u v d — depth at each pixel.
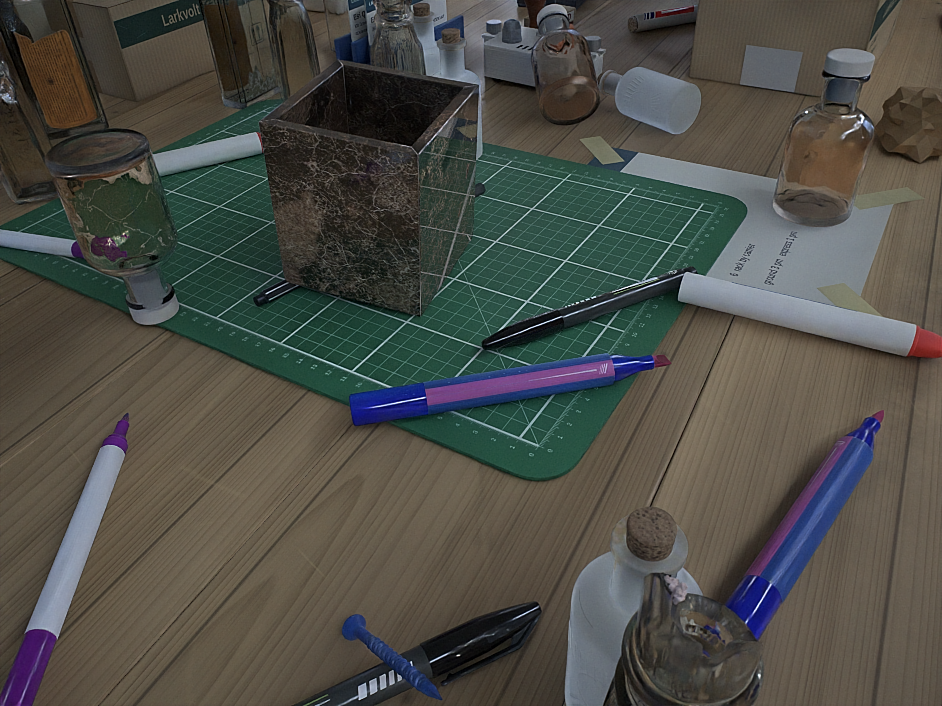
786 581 0.286
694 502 0.334
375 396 0.367
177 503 0.345
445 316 0.442
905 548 0.311
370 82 0.449
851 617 0.289
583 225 0.516
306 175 0.404
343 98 0.459
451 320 0.439
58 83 0.649
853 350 0.409
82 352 0.434
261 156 0.622
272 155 0.404
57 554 0.311
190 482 0.355
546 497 0.339
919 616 0.288
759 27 0.672
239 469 0.360
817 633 0.284
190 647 0.290
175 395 0.402
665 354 0.412
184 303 0.463
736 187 0.554
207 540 0.328
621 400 0.386
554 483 0.345
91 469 0.350
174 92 0.754
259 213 0.547
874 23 0.630
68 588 0.300
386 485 0.348
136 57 0.721
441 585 0.306
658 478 0.345
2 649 0.292
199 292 0.472
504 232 0.513
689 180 0.565
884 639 0.281
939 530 0.317
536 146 0.623
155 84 0.746
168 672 0.282
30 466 0.367
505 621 0.280
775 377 0.395
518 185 0.565
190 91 0.754
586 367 0.378
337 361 0.414
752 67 0.693
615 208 0.532
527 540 0.322
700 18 0.694
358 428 0.378
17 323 0.459
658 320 0.431
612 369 0.379
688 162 0.588
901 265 0.469
